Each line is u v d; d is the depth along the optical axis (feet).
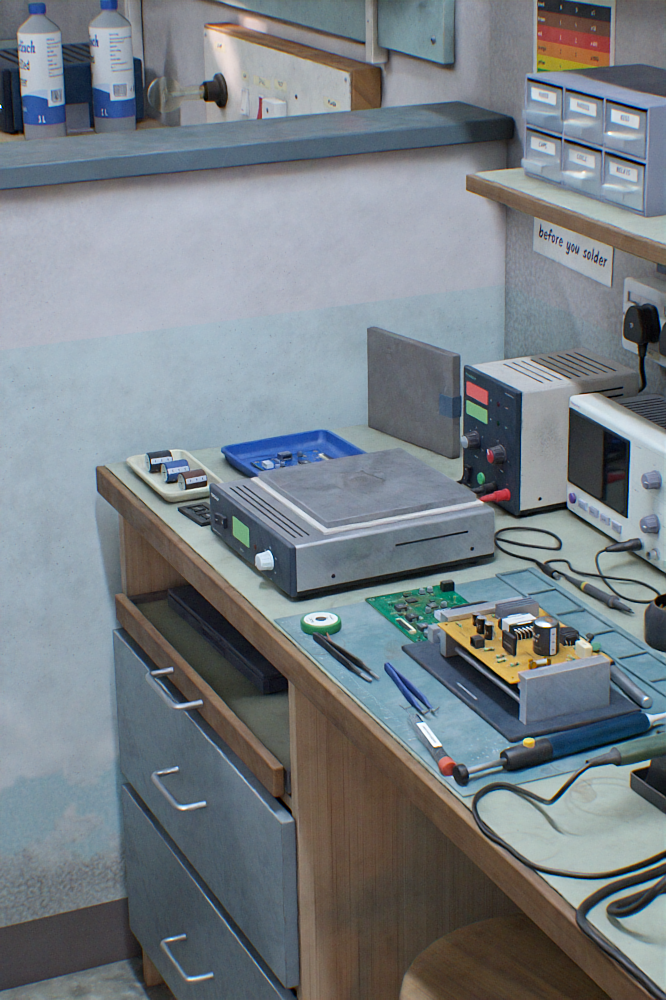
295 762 7.145
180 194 8.561
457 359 8.492
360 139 8.748
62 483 8.743
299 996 7.489
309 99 10.612
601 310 8.590
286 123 8.961
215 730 7.725
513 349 9.358
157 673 8.069
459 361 8.502
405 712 6.369
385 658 6.748
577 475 7.835
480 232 9.201
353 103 10.156
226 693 7.886
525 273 9.143
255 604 7.208
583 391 7.895
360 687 6.543
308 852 7.272
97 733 9.185
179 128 8.887
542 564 7.450
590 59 8.355
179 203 8.571
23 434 8.602
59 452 8.694
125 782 9.323
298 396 9.079
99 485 8.615
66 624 8.956
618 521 7.601
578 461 7.811
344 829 7.306
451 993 6.434
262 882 7.490
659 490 7.287
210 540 7.797
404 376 8.764
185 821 8.259
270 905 7.447
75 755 9.174
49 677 9.001
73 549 8.859
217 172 8.598
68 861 9.327
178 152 8.431
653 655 6.712
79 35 14.633
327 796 7.232
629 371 7.995
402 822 7.402
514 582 7.340
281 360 8.990
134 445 8.826
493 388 7.915
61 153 8.382
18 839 9.186
